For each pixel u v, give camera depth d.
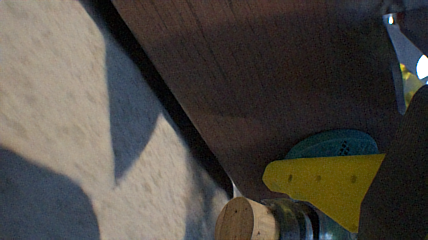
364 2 0.215
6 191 0.131
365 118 0.298
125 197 0.213
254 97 0.274
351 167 0.073
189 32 0.229
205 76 0.257
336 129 0.306
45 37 0.178
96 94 0.212
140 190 0.232
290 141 0.316
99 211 0.186
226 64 0.249
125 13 0.216
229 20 0.223
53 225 0.151
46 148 0.160
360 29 0.230
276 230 0.090
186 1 0.212
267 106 0.282
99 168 0.196
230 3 0.214
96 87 0.214
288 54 0.245
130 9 0.214
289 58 0.247
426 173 0.050
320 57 0.248
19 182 0.139
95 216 0.181
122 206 0.208
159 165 0.268
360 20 0.225
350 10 0.220
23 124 0.150
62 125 0.175
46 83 0.171
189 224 0.291
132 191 0.223
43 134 0.161
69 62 0.193
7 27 0.152
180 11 0.217
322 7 0.218
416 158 0.052
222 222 0.097
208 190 0.355
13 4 0.159
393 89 0.273
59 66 0.184
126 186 0.218
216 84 0.263
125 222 0.206
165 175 0.273
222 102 0.277
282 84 0.265
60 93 0.180
